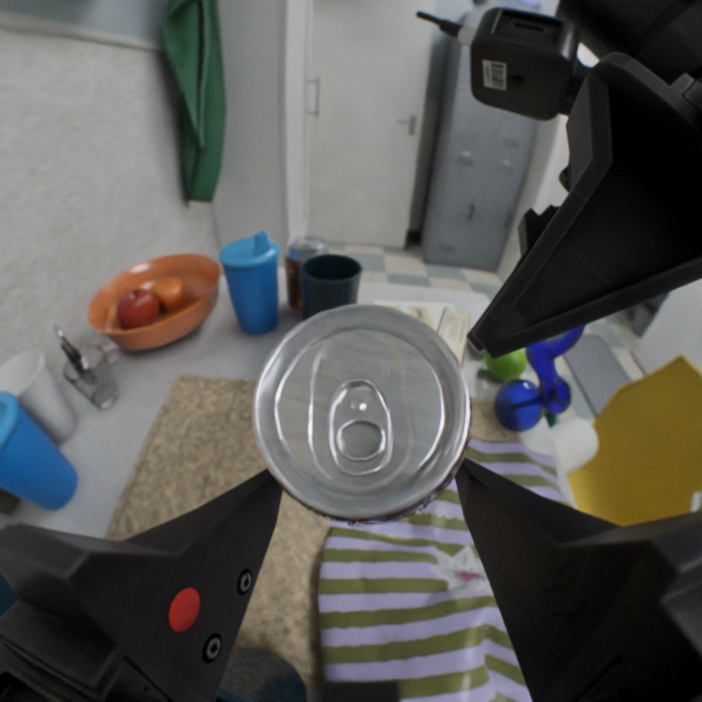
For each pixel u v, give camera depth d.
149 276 0.469
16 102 0.194
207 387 0.353
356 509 0.067
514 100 0.109
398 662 0.134
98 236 0.423
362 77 1.541
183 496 0.252
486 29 0.079
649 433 0.433
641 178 0.054
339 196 2.171
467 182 1.796
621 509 0.452
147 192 0.538
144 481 0.256
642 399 0.455
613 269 0.064
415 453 0.072
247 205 0.873
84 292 0.411
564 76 0.079
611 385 1.410
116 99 0.361
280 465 0.075
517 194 1.808
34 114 0.225
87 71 0.277
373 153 1.920
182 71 0.436
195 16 0.377
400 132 1.794
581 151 0.057
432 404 0.075
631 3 0.050
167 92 0.493
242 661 0.124
